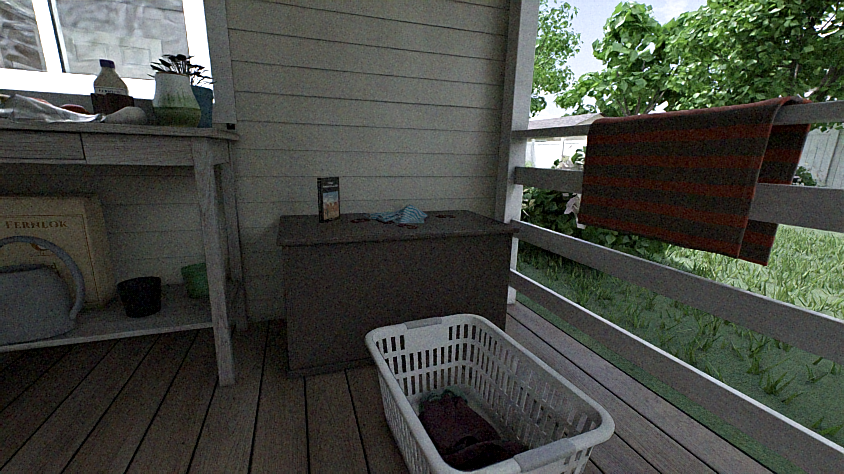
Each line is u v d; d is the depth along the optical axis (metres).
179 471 0.955
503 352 1.110
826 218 0.797
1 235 1.208
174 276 1.615
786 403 1.287
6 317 1.066
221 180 1.514
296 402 1.215
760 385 1.390
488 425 1.068
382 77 1.708
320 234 1.291
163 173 1.517
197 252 1.622
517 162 1.868
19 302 1.070
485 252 1.491
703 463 1.019
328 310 1.333
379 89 1.713
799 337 0.850
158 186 1.524
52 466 0.969
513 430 1.117
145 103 1.446
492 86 1.890
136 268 1.565
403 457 0.986
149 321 1.235
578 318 1.501
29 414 1.151
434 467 0.652
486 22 1.803
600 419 0.786
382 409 1.190
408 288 1.417
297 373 1.341
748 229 0.986
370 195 1.810
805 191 0.826
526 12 1.706
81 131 0.992
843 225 0.775
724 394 1.004
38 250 1.239
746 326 0.945
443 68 1.786
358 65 1.660
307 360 1.351
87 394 1.243
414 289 1.426
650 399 1.275
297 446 1.037
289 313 1.290
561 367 1.448
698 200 0.976
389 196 1.842
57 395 1.237
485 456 0.937
